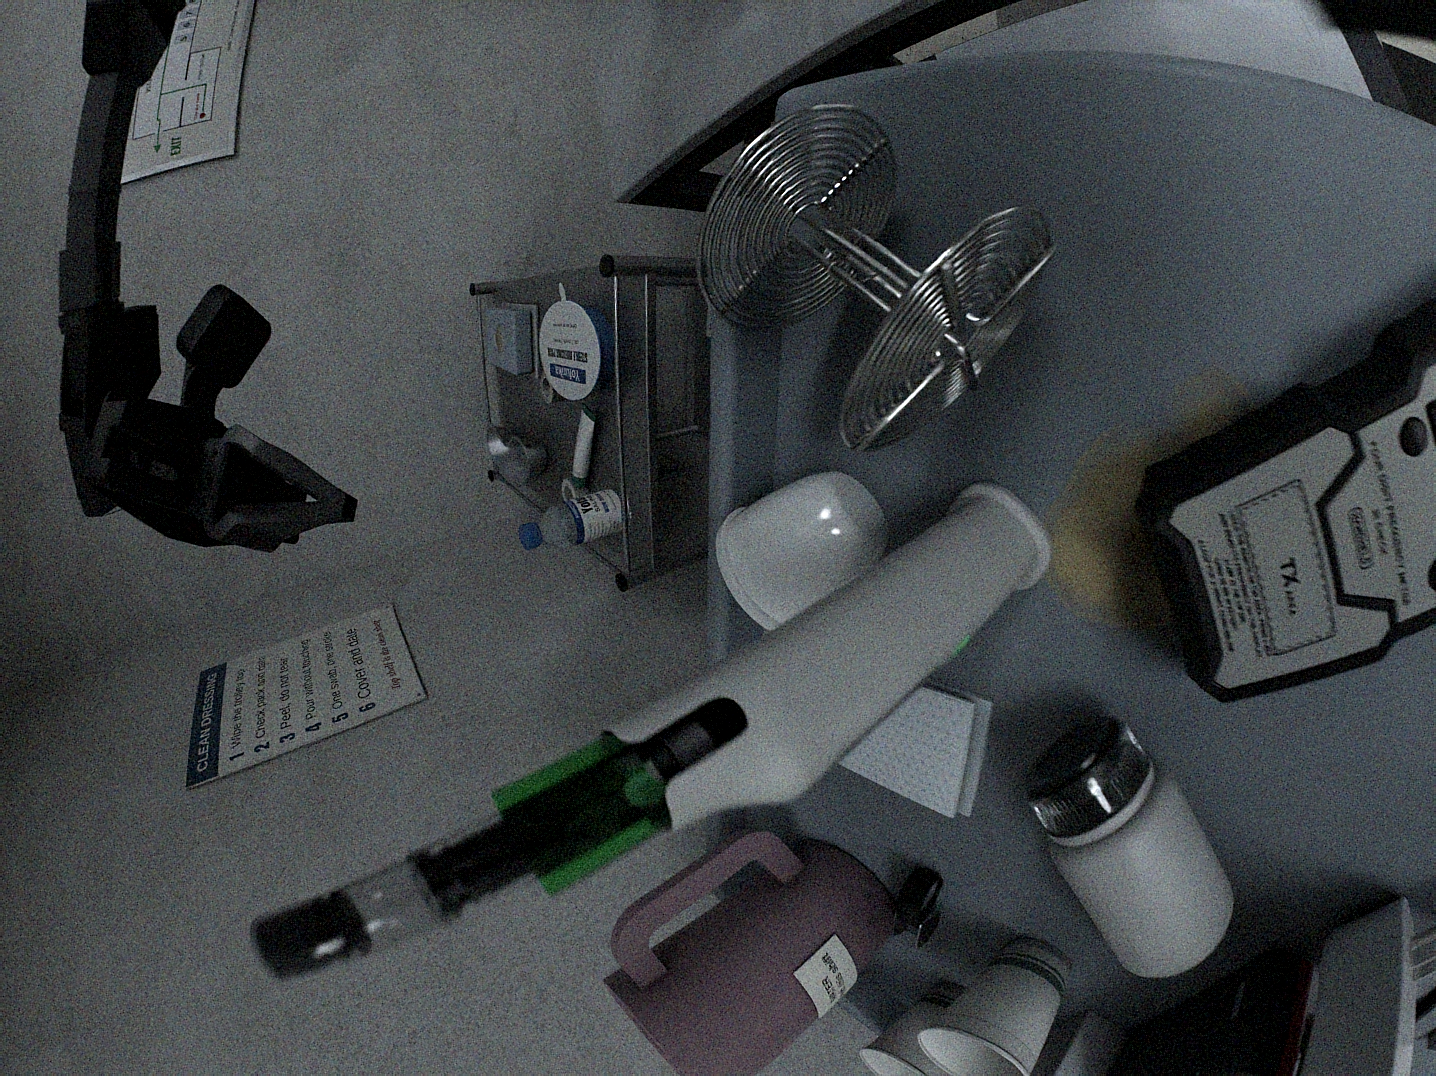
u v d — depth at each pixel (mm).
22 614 371
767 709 82
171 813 354
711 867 240
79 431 128
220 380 199
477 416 1073
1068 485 143
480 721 624
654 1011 187
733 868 248
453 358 987
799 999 204
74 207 79
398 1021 260
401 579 932
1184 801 109
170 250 484
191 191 466
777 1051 188
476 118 791
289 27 428
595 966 353
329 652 698
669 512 1258
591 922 395
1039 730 171
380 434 932
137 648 597
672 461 1512
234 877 324
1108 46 408
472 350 1010
